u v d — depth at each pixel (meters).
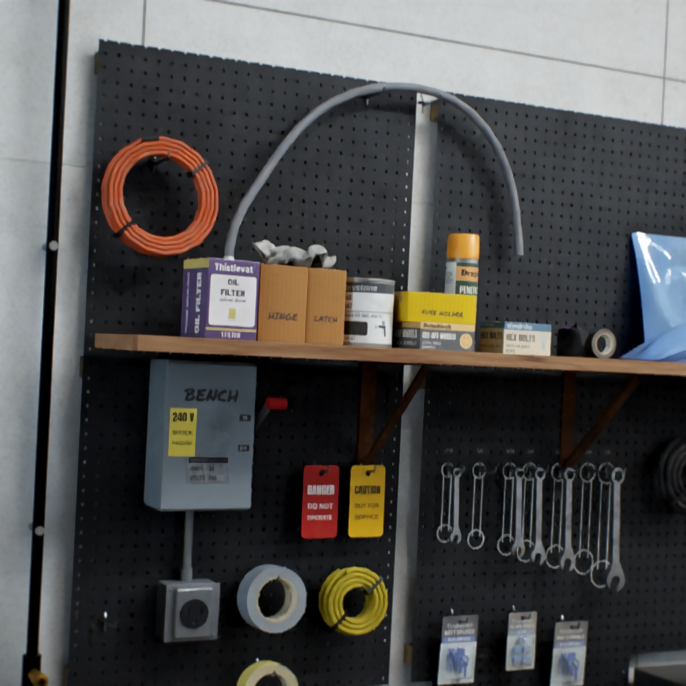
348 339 2.407
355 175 2.620
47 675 2.387
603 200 2.892
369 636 2.653
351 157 2.615
